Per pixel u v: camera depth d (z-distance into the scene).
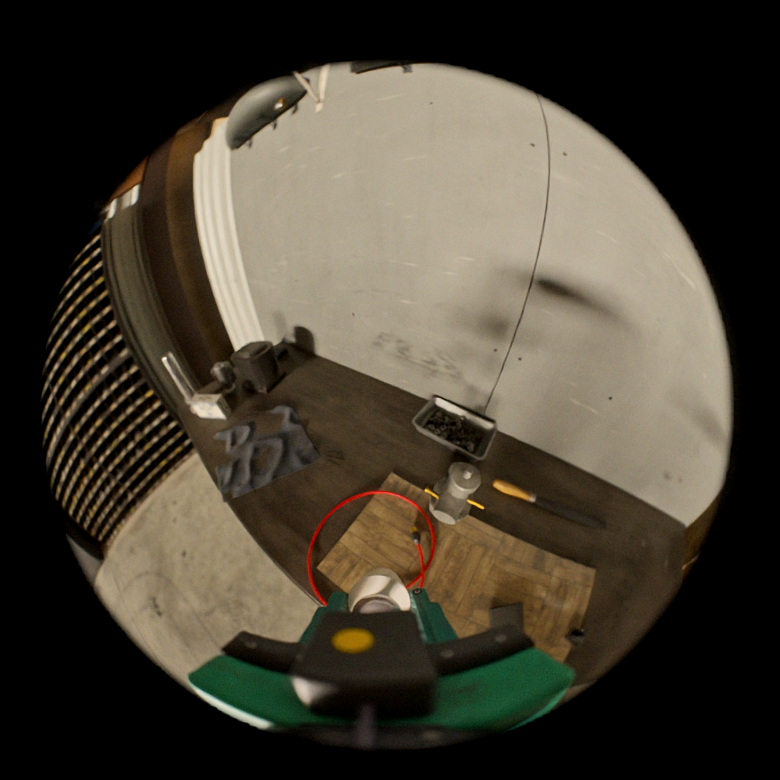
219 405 0.558
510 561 0.314
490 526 0.372
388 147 0.255
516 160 0.174
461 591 0.286
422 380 0.626
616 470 0.376
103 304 0.489
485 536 0.358
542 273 0.292
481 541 0.351
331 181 0.366
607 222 0.151
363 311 0.593
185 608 0.587
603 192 0.114
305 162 0.343
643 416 0.274
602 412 0.349
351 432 0.562
